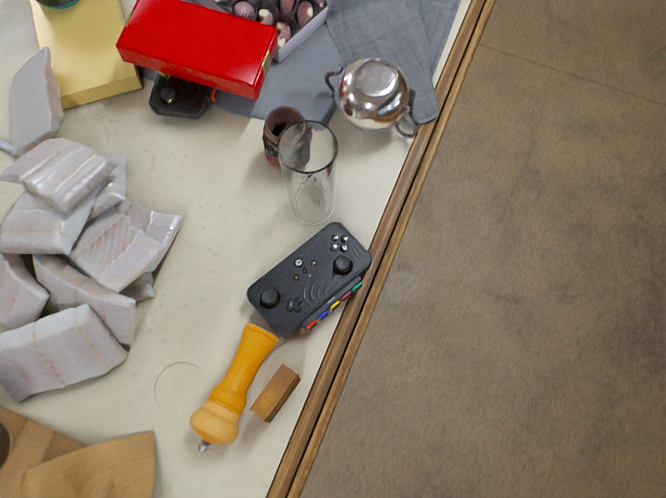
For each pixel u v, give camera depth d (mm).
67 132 742
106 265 603
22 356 580
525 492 1282
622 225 1517
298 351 643
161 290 667
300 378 632
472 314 1427
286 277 642
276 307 630
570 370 1380
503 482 1289
